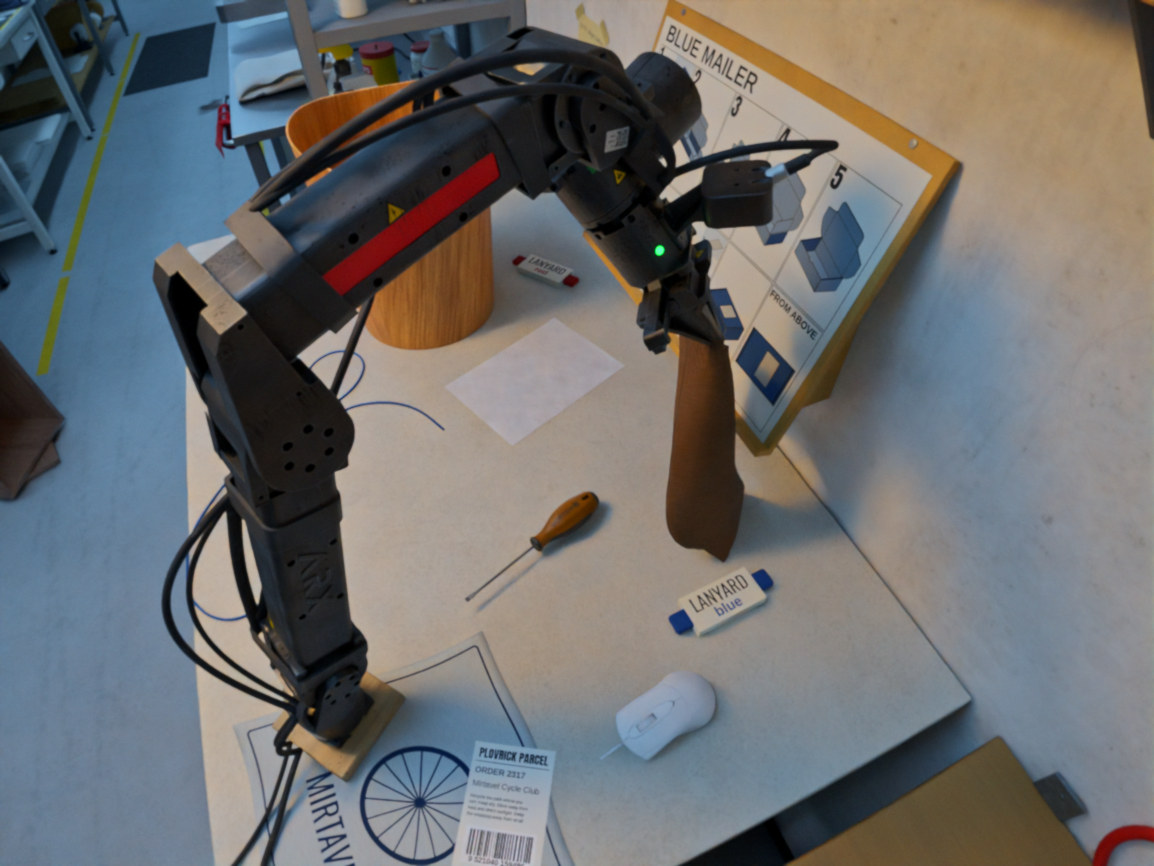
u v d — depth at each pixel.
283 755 0.522
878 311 0.583
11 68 4.029
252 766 0.568
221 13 2.000
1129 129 0.333
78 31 4.158
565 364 0.915
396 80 1.645
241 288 0.283
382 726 0.585
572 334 0.957
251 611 0.483
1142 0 0.211
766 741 0.584
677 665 0.634
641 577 0.698
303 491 0.371
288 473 0.333
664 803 0.551
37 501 1.851
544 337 0.953
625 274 0.473
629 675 0.628
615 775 0.567
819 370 0.578
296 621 0.433
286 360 0.294
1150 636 0.411
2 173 2.437
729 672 0.628
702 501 0.646
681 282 0.463
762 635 0.652
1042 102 0.377
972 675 0.601
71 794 1.314
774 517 0.746
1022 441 0.476
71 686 1.480
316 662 0.482
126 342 2.334
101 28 4.616
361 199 0.303
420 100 0.332
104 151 3.479
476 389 0.885
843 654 0.637
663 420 0.845
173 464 1.945
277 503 0.361
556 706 0.609
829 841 0.527
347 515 0.753
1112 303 0.378
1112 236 0.364
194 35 4.886
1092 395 0.410
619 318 0.981
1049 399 0.443
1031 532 0.491
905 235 0.488
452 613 0.672
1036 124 0.386
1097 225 0.371
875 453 0.648
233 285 0.285
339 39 1.056
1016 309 0.447
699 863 1.252
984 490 0.526
